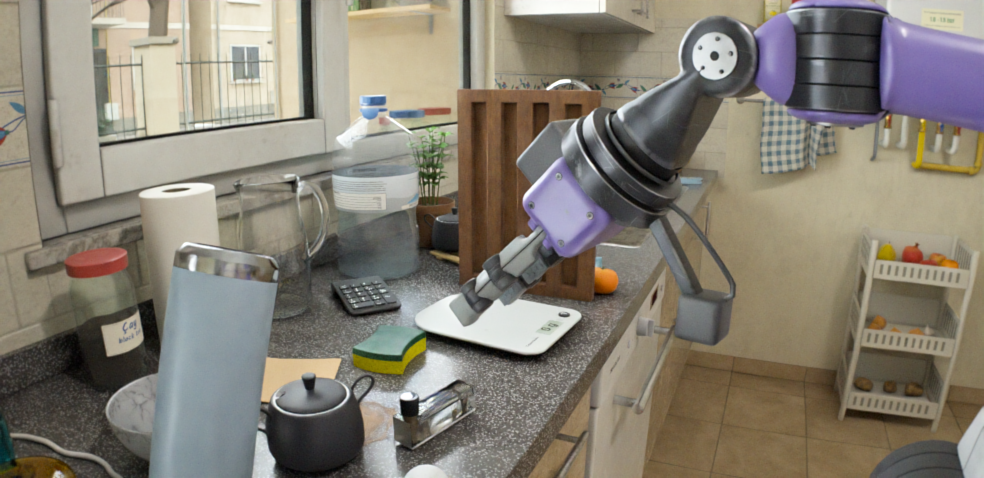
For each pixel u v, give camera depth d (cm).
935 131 202.3
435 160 156.2
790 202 235.3
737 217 246.8
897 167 212.3
